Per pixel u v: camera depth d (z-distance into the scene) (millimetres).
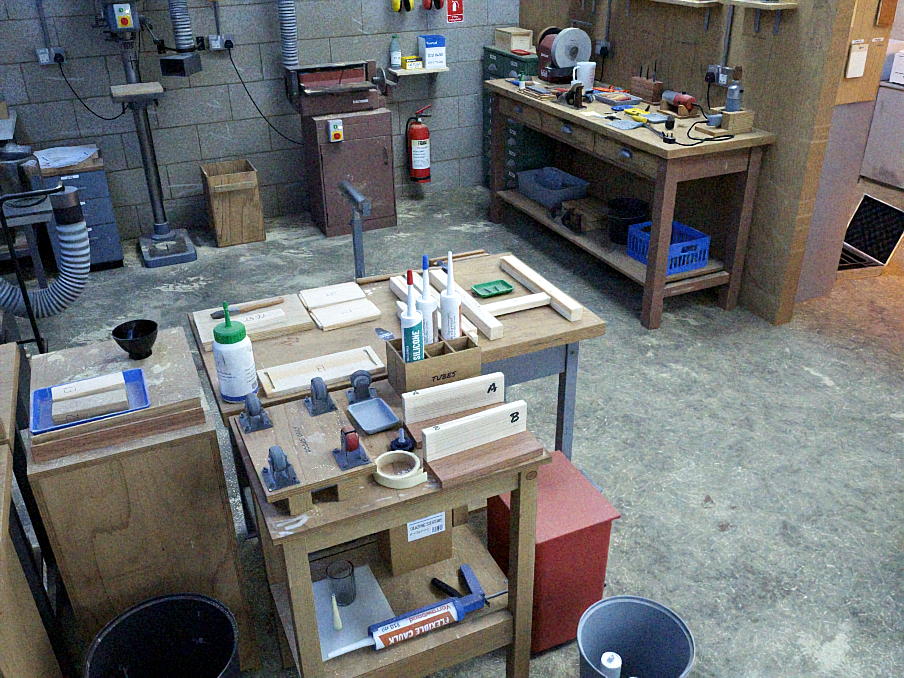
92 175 4358
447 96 5551
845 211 3973
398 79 5271
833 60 3314
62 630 2295
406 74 5164
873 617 2292
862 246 4564
